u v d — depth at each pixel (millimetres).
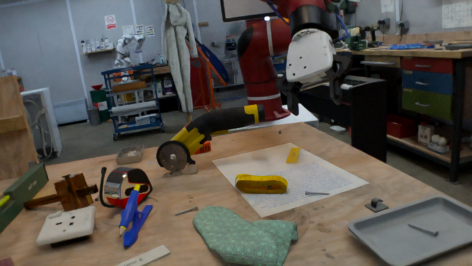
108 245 455
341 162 652
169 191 622
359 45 2790
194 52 4041
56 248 457
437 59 1954
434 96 2039
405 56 2246
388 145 2862
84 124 5842
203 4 6141
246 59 1194
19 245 473
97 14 5771
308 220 461
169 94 5827
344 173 597
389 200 478
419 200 431
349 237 406
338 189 538
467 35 2386
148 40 6087
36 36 5619
